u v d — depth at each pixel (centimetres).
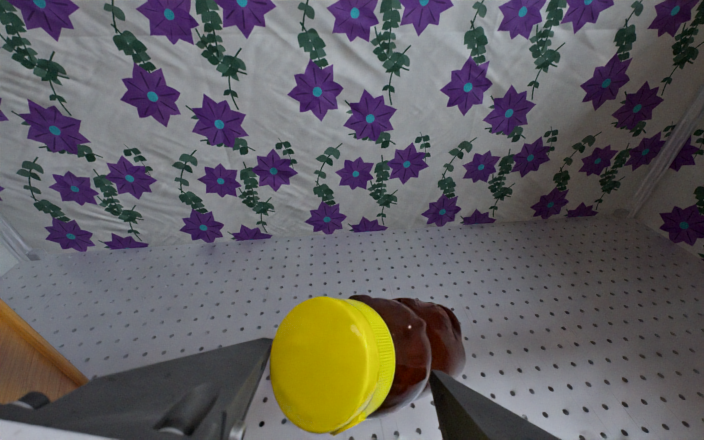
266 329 41.9
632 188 62.2
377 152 51.3
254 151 48.8
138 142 46.0
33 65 38.9
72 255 55.9
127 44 38.6
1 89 40.0
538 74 46.5
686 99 51.7
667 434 30.9
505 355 38.3
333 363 8.8
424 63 43.8
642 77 48.5
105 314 44.4
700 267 51.7
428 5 39.6
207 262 53.9
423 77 44.9
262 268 52.4
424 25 40.9
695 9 43.4
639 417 32.2
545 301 45.7
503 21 41.7
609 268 51.6
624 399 33.8
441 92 46.5
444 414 9.9
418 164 53.5
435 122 49.2
